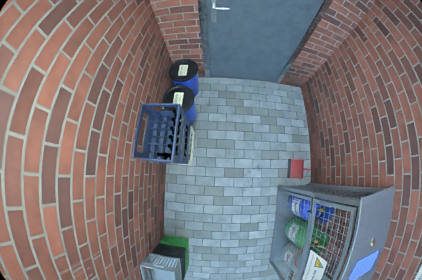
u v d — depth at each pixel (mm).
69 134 357
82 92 399
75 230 319
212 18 900
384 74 438
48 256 138
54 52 207
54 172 279
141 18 668
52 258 150
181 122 1070
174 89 1294
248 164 1549
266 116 1666
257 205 1451
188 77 1321
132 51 696
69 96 335
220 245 1355
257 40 1104
